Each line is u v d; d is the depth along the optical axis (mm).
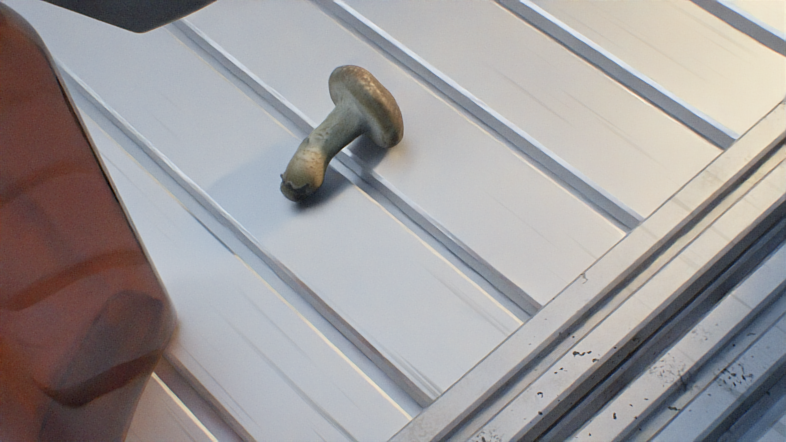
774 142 480
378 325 491
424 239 527
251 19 599
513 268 498
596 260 461
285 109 570
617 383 455
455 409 431
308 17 595
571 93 547
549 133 536
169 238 529
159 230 532
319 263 512
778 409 449
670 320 461
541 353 443
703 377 432
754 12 560
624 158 523
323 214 526
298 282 509
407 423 432
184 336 500
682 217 465
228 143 556
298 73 575
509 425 425
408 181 530
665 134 527
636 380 429
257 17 599
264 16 599
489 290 508
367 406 471
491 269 501
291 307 502
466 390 435
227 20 601
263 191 537
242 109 566
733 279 475
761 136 482
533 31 571
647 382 428
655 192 511
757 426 447
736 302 441
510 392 438
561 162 527
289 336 493
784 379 443
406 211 532
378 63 572
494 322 485
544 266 497
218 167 548
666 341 465
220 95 573
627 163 521
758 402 438
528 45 566
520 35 571
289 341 492
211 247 524
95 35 607
